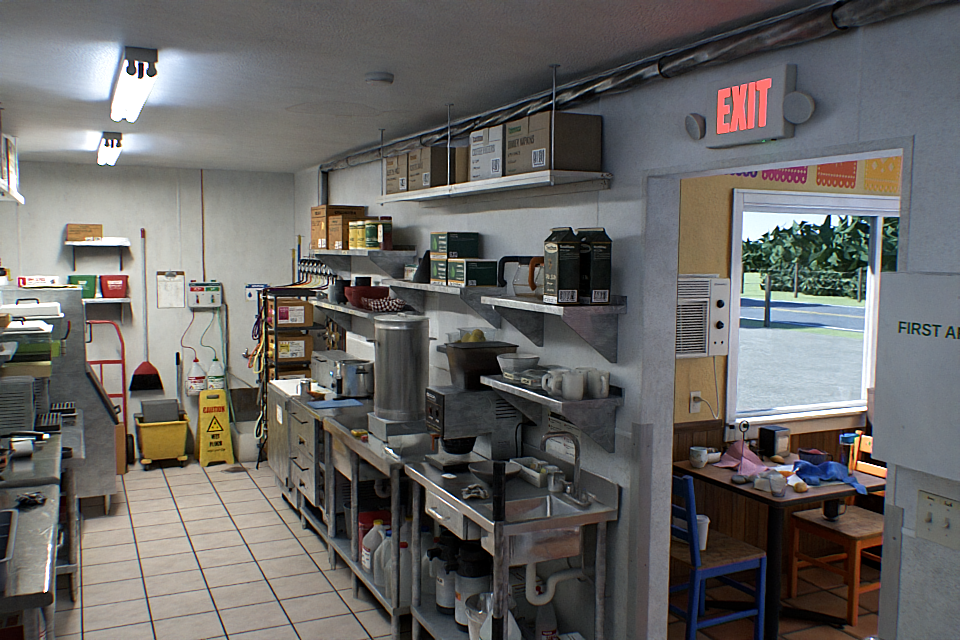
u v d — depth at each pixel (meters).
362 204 6.037
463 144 4.453
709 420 4.651
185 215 7.488
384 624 4.253
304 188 7.536
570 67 3.139
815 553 5.072
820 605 4.534
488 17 2.468
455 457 3.854
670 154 2.915
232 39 2.764
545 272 3.221
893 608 2.156
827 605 4.535
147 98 3.904
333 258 6.262
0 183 3.730
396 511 3.926
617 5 2.332
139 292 7.381
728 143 2.591
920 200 2.060
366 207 5.957
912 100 2.072
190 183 7.483
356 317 6.243
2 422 4.807
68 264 7.130
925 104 2.041
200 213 7.539
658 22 2.503
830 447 5.057
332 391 5.774
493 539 3.171
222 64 3.150
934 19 2.013
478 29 2.605
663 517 3.191
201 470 7.112
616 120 3.198
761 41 2.409
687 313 4.416
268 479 6.861
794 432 4.912
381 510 4.820
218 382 7.560
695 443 4.625
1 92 3.787
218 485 6.676
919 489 2.085
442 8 2.379
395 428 4.302
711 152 2.728
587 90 3.211
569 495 3.342
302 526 5.657
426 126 4.721
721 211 4.574
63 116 4.487
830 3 2.279
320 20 2.520
